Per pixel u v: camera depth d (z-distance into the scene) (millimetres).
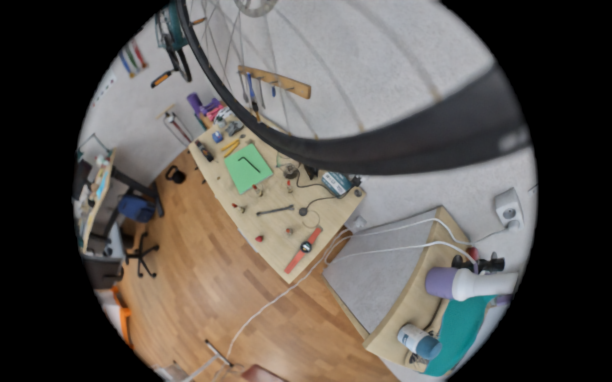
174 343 470
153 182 1100
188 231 969
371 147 114
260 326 717
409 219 426
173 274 790
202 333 609
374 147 111
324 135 520
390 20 103
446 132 53
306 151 207
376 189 511
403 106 231
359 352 620
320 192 541
